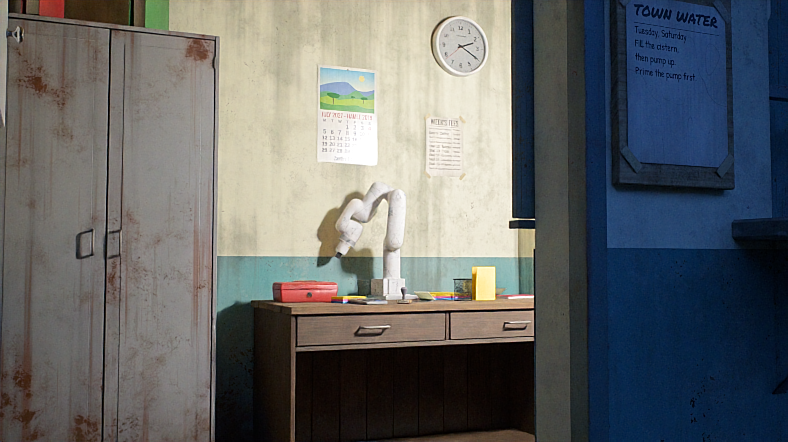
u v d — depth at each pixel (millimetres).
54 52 2932
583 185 1258
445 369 3926
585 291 1248
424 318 3275
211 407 3104
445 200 4020
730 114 1360
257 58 3662
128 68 3034
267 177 3656
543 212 1365
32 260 2870
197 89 3136
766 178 1414
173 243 3072
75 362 2912
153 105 3065
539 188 1377
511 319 3441
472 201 4083
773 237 1301
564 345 1302
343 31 3839
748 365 1375
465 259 4049
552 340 1333
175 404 3047
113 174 2997
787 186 1656
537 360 1371
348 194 3812
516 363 4023
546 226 1356
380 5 3925
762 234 1316
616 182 1263
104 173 2984
